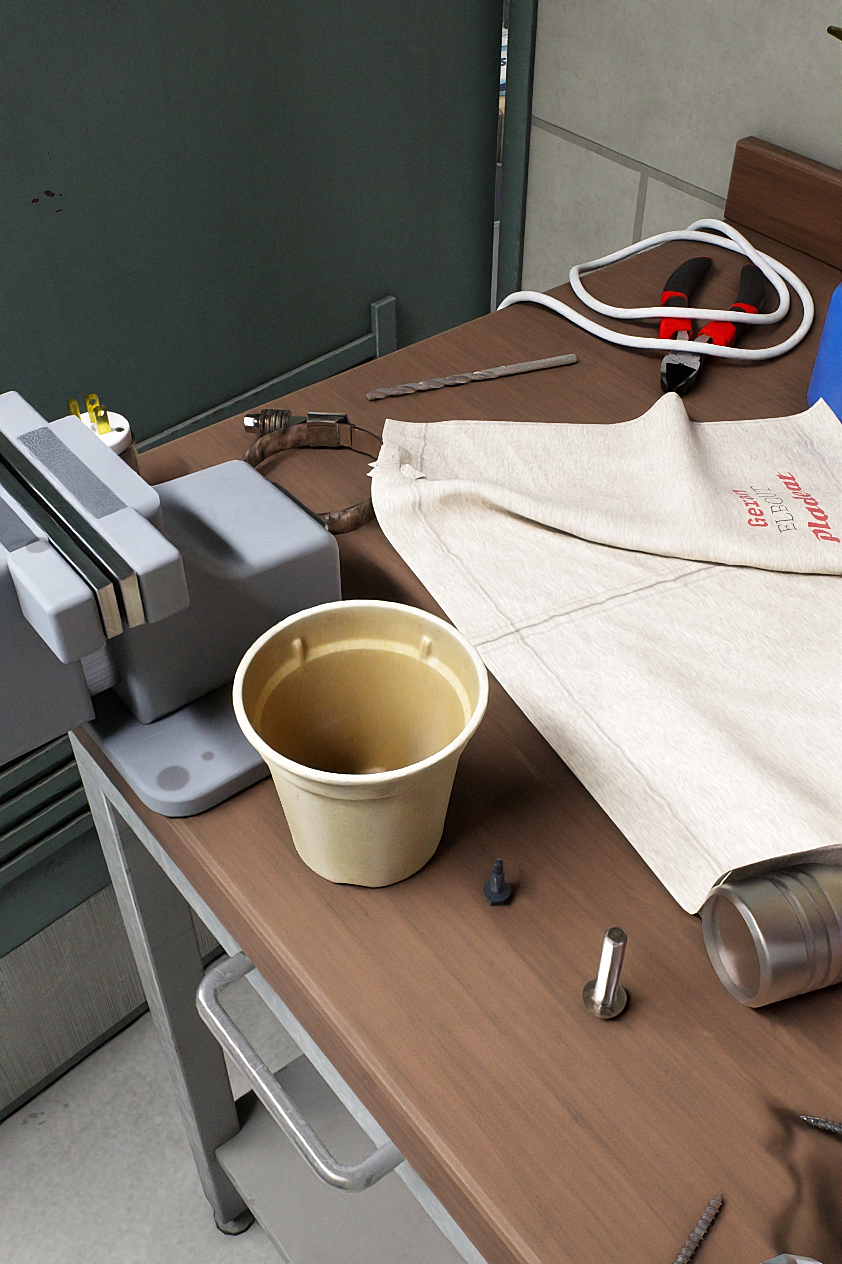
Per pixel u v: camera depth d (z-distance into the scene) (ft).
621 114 3.265
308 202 3.266
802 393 2.466
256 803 1.698
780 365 2.545
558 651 1.906
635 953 1.522
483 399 2.452
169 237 3.008
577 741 1.769
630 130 3.264
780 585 2.022
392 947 1.529
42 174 2.690
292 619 1.561
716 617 1.965
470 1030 1.446
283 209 3.218
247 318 3.317
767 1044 1.432
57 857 3.872
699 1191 1.308
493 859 1.627
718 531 2.050
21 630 1.505
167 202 2.954
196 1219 4.149
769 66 2.845
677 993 1.481
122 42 2.668
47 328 2.892
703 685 1.849
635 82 3.180
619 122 3.282
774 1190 1.309
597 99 3.309
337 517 2.107
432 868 1.617
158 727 1.739
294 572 1.750
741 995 1.451
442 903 1.577
